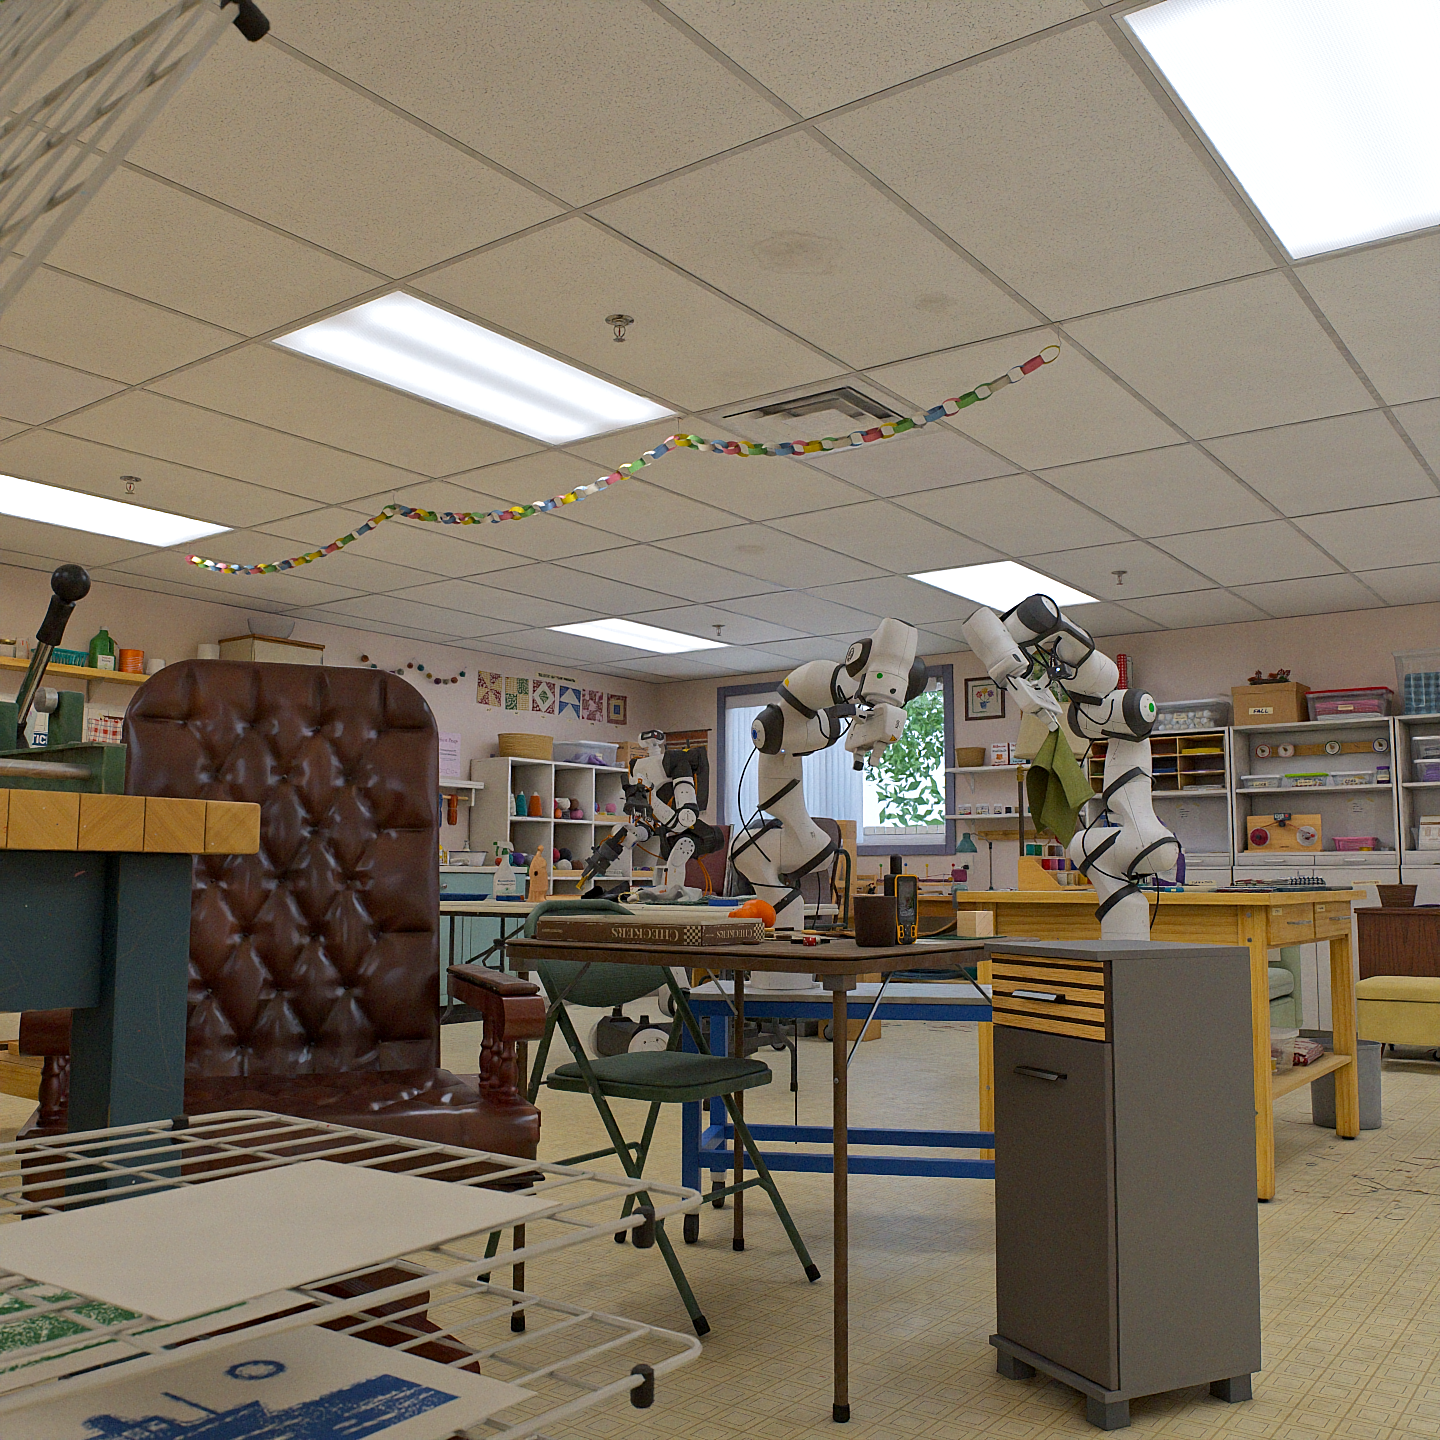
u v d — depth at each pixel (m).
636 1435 2.016
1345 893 4.184
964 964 8.692
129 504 5.418
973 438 4.596
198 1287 0.591
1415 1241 3.080
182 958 1.169
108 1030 1.117
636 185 2.914
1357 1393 2.162
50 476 5.040
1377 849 7.279
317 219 3.062
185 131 2.686
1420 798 7.174
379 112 2.629
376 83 2.530
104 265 3.285
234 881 2.346
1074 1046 2.154
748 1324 2.532
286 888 2.386
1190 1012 2.163
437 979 2.419
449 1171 1.876
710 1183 3.720
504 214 3.044
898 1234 3.184
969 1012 3.044
